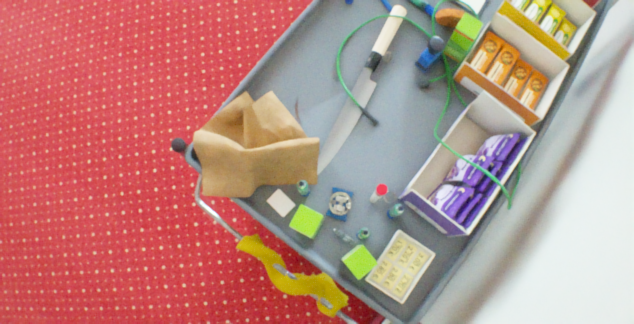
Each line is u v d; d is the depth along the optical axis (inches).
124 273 63.70
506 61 31.98
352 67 33.36
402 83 33.11
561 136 39.92
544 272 25.37
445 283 29.68
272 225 30.53
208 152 29.82
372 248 31.02
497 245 37.61
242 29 70.48
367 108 32.78
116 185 66.13
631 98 28.00
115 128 67.77
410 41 33.72
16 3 72.82
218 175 30.72
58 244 64.45
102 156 66.97
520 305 25.37
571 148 35.09
